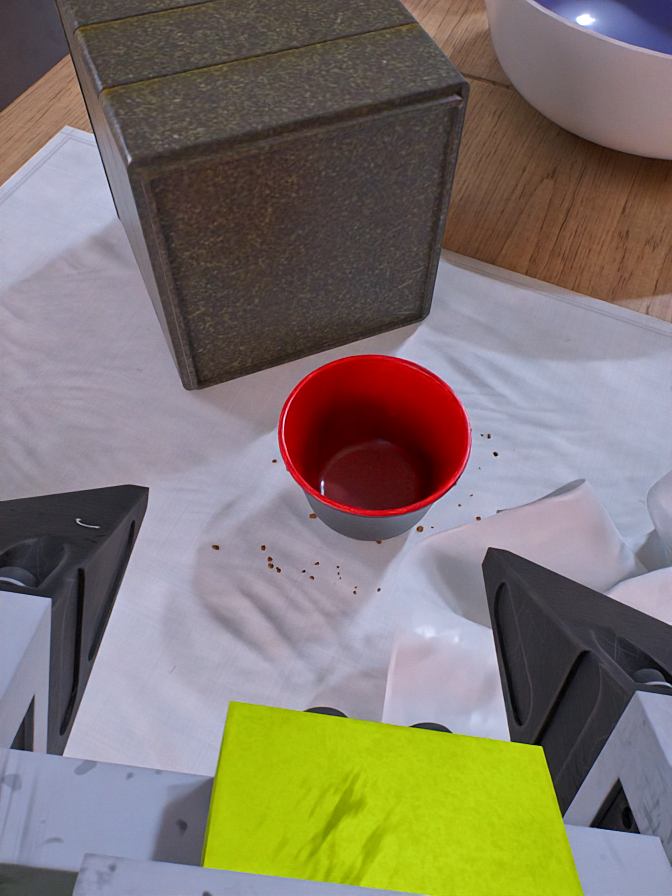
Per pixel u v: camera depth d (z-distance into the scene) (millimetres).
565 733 110
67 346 431
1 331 436
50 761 67
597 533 313
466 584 332
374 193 348
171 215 314
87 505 129
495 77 580
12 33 1252
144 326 440
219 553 364
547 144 538
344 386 362
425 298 423
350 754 62
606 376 426
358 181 338
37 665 84
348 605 351
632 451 399
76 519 120
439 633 283
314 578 358
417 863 55
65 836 61
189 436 400
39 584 100
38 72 1324
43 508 122
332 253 369
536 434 404
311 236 354
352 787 59
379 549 367
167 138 294
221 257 343
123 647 339
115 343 432
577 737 106
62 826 62
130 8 342
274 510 377
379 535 347
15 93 1325
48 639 87
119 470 388
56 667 94
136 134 295
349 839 55
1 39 1249
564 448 400
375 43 331
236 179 312
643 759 88
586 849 71
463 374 425
